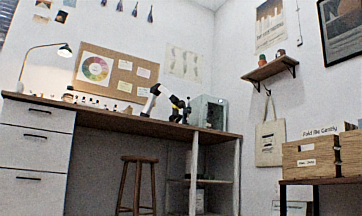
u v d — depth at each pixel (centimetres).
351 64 161.1
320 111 176.1
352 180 109.7
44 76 198.3
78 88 213.9
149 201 235.6
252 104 238.7
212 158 278.4
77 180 200.5
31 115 140.4
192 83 292.5
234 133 234.0
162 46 277.2
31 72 192.1
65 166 147.6
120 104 236.8
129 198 224.7
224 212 244.9
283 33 219.2
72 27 219.6
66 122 152.8
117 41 245.7
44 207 135.4
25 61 190.3
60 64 208.2
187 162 238.0
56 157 145.3
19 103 137.1
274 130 204.9
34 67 194.2
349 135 115.7
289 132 196.4
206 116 243.5
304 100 189.5
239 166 238.7
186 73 289.8
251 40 256.8
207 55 314.1
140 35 262.9
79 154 205.7
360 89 153.4
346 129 136.6
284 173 144.4
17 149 132.4
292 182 137.5
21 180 130.6
